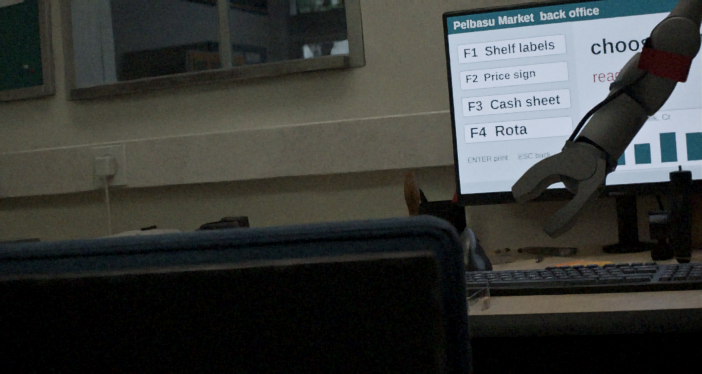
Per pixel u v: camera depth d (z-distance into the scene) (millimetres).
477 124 1764
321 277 698
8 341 735
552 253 1785
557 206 1917
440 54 1982
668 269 1359
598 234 1892
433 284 691
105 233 2286
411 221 719
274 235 730
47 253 754
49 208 2340
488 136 1758
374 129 1990
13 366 737
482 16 1749
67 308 725
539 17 1713
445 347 702
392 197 2035
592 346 1846
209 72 2132
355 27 2037
